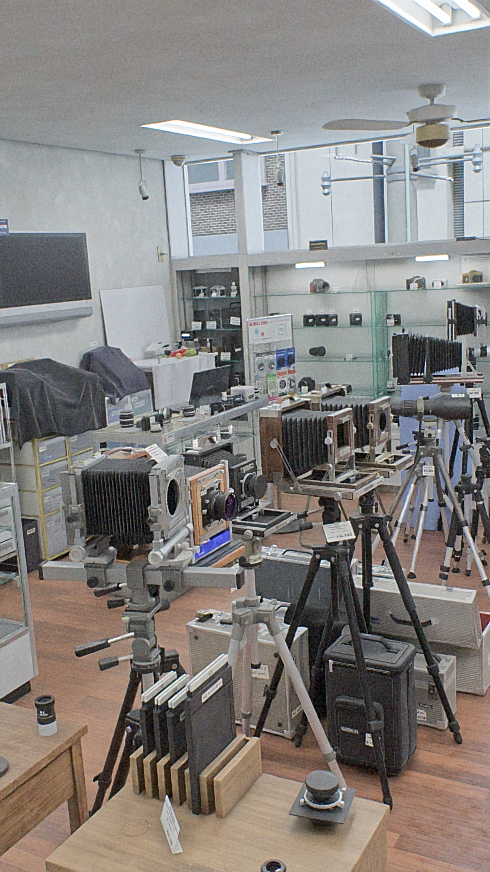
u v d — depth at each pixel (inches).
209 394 201.57
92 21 115.43
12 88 153.74
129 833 59.44
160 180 269.46
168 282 275.72
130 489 75.37
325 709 132.84
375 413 119.01
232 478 103.68
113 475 75.35
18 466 208.66
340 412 111.61
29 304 215.25
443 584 179.00
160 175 269.35
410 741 118.61
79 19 114.16
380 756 111.09
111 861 56.73
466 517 180.38
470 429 204.11
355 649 112.91
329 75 158.92
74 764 73.70
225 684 63.57
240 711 132.06
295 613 118.76
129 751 84.83
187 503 80.47
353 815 59.91
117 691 145.97
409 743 118.28
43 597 190.39
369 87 172.65
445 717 128.20
